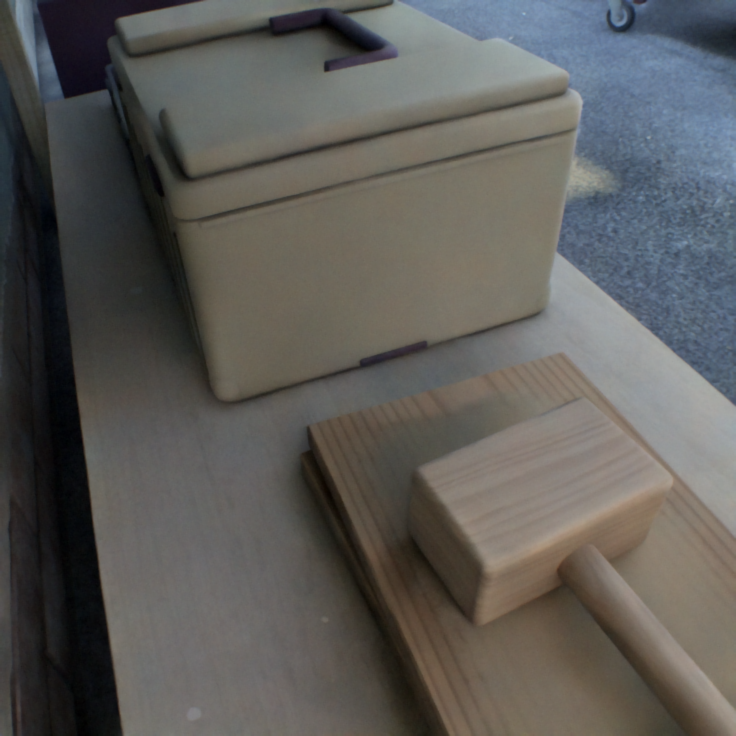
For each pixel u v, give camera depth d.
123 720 0.375
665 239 0.998
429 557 0.375
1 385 0.619
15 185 1.044
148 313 0.657
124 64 0.624
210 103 0.478
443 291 0.539
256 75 0.560
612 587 0.321
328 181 0.447
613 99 1.386
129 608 0.427
